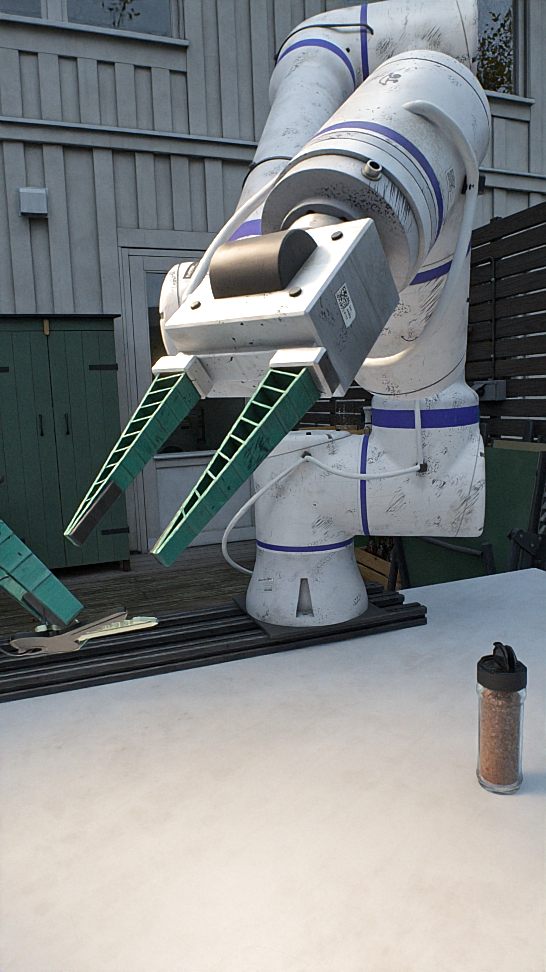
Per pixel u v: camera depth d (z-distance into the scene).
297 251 0.299
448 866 0.497
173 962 0.419
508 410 2.483
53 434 3.831
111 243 4.251
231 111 4.429
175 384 0.311
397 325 0.465
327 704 0.774
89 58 4.062
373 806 0.576
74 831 0.555
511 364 2.444
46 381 3.781
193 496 0.248
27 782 0.631
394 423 0.891
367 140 0.337
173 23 4.303
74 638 0.229
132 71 4.165
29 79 3.972
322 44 0.776
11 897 0.479
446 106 0.374
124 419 4.420
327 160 0.333
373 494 0.907
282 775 0.630
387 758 0.653
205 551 4.584
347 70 0.781
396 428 0.890
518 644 0.932
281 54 0.810
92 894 0.481
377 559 2.755
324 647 0.951
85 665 0.841
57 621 0.255
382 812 0.567
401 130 0.347
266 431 0.261
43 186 4.079
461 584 1.233
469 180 0.388
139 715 0.762
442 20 0.780
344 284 0.293
